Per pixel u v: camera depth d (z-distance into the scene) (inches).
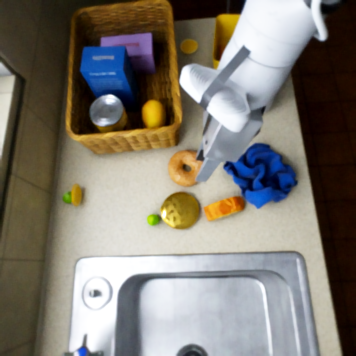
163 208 25.56
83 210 26.55
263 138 27.51
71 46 26.29
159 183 26.84
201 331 28.68
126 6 27.52
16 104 22.60
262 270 23.83
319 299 22.86
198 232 25.17
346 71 69.75
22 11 23.40
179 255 24.55
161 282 30.39
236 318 28.82
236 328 28.55
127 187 26.94
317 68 70.59
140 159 27.74
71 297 24.24
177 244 24.98
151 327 29.12
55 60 28.88
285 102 28.55
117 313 23.68
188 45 31.36
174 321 29.14
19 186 21.91
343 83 68.78
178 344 28.47
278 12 9.38
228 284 29.86
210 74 11.92
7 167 21.14
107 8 27.54
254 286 29.63
